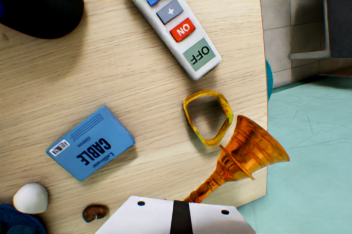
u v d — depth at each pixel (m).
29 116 0.200
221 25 0.216
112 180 0.261
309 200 0.328
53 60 0.185
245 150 0.152
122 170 0.258
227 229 0.092
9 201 0.232
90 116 0.203
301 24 1.013
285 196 0.354
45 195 0.225
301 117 0.666
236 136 0.165
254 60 0.245
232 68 0.241
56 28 0.157
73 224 0.275
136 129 0.241
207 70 0.216
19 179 0.224
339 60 1.191
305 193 0.346
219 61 0.215
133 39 0.199
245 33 0.227
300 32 1.032
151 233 0.080
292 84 1.119
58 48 0.182
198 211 0.116
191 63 0.207
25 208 0.198
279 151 0.138
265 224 0.308
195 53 0.203
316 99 0.796
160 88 0.228
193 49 0.201
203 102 0.250
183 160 0.277
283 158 0.143
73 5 0.155
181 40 0.195
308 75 1.168
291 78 1.141
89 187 0.256
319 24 1.043
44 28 0.152
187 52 0.201
